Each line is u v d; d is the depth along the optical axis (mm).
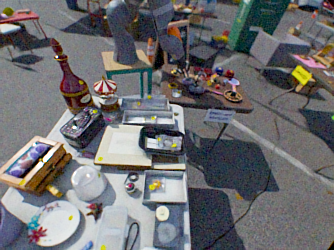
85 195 583
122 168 690
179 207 621
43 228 525
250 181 1516
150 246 526
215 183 1467
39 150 590
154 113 949
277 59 2733
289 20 8354
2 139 1559
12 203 571
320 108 2561
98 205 564
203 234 1172
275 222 1279
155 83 2562
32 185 549
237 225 1237
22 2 5346
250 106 1153
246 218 1280
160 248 525
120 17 1079
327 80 1631
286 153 1810
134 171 709
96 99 1029
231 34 4158
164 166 714
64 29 3861
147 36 4120
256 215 1303
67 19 4437
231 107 1122
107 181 664
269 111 2353
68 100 820
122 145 744
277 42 2561
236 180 1509
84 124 739
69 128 714
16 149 1500
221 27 5636
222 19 6623
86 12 5156
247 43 3856
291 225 1275
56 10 4969
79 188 553
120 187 653
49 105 1962
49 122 1772
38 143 613
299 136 2035
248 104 1168
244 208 1333
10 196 587
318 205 1413
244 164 1646
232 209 1318
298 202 1416
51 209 560
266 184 1510
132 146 746
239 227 1229
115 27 1122
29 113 1835
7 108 1854
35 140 644
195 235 1163
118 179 675
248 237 1187
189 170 1535
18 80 2251
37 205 576
